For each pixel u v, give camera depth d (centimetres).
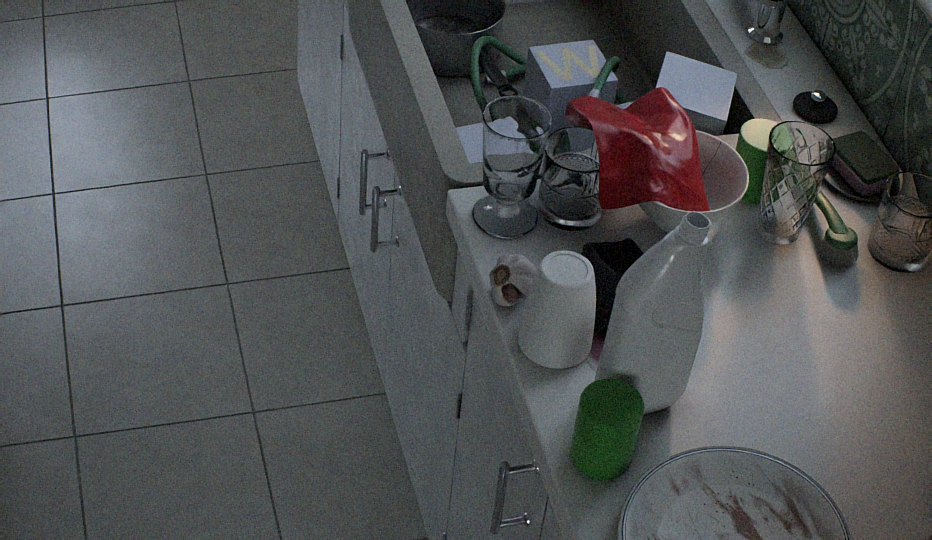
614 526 142.6
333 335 279.6
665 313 141.6
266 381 270.2
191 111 323.9
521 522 166.3
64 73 330.8
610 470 145.5
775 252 172.3
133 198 302.4
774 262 171.1
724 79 191.9
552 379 155.7
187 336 276.5
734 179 171.9
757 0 202.5
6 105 321.4
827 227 176.2
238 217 300.6
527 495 165.3
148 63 335.3
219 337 277.0
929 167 179.1
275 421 263.6
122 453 255.5
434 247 189.8
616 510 144.0
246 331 278.6
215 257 291.9
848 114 192.8
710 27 203.7
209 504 249.4
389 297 233.8
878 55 187.6
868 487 148.0
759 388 156.8
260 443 260.0
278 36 345.9
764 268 170.2
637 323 141.1
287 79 334.3
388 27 198.8
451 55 216.8
